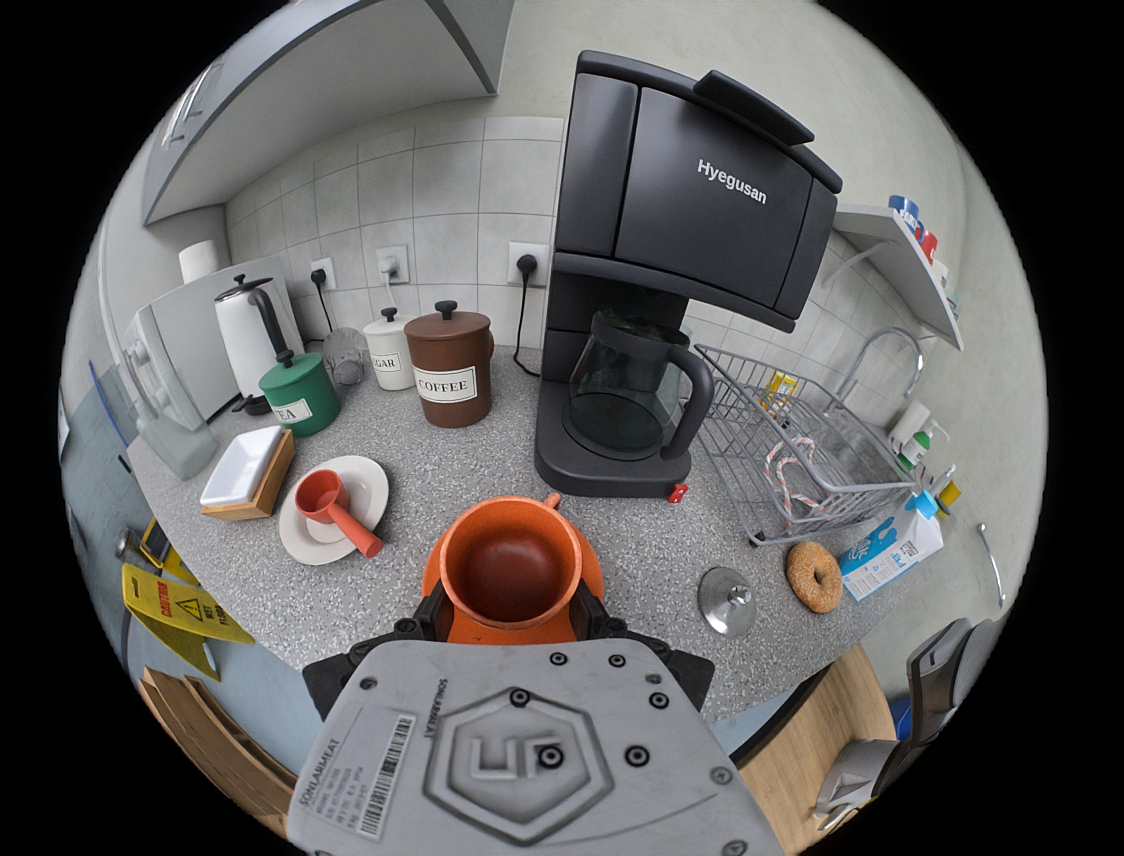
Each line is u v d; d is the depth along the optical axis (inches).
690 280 4.67
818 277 13.99
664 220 3.86
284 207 11.15
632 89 2.10
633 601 6.63
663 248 4.24
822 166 2.04
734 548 8.15
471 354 10.25
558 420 11.22
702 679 2.18
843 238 10.89
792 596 6.13
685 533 8.75
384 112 7.90
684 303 10.80
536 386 16.47
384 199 13.14
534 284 18.04
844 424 20.10
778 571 7.11
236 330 7.57
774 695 3.39
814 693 3.65
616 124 2.66
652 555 7.98
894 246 5.83
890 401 20.35
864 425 9.48
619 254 4.41
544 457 9.35
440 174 12.44
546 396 12.71
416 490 9.03
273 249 13.60
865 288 12.69
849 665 3.82
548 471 9.30
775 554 7.77
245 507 4.99
